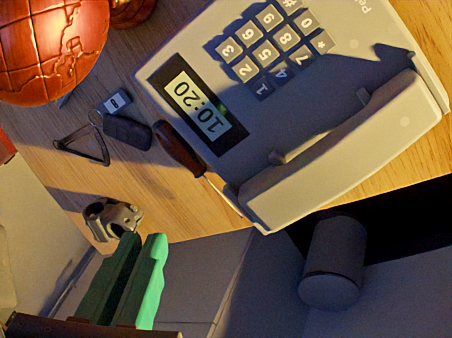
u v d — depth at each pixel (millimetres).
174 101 326
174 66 313
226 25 298
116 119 438
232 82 317
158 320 1316
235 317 1269
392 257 1665
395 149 292
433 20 293
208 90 320
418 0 287
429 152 363
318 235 1641
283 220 329
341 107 319
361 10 285
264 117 327
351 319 1515
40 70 226
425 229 1624
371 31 291
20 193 1915
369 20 288
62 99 443
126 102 425
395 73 303
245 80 312
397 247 1697
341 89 313
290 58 302
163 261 237
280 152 339
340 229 1610
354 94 314
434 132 349
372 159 295
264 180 320
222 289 1299
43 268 1893
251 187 327
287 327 1504
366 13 286
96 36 253
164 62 313
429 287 1419
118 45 395
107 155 492
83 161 518
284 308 1528
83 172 532
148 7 351
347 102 317
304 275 1499
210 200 484
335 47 299
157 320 1319
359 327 1456
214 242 1577
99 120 464
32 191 1990
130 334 140
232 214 487
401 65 300
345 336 1454
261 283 1454
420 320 1313
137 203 531
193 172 436
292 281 1641
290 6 285
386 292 1533
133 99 430
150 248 229
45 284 1866
